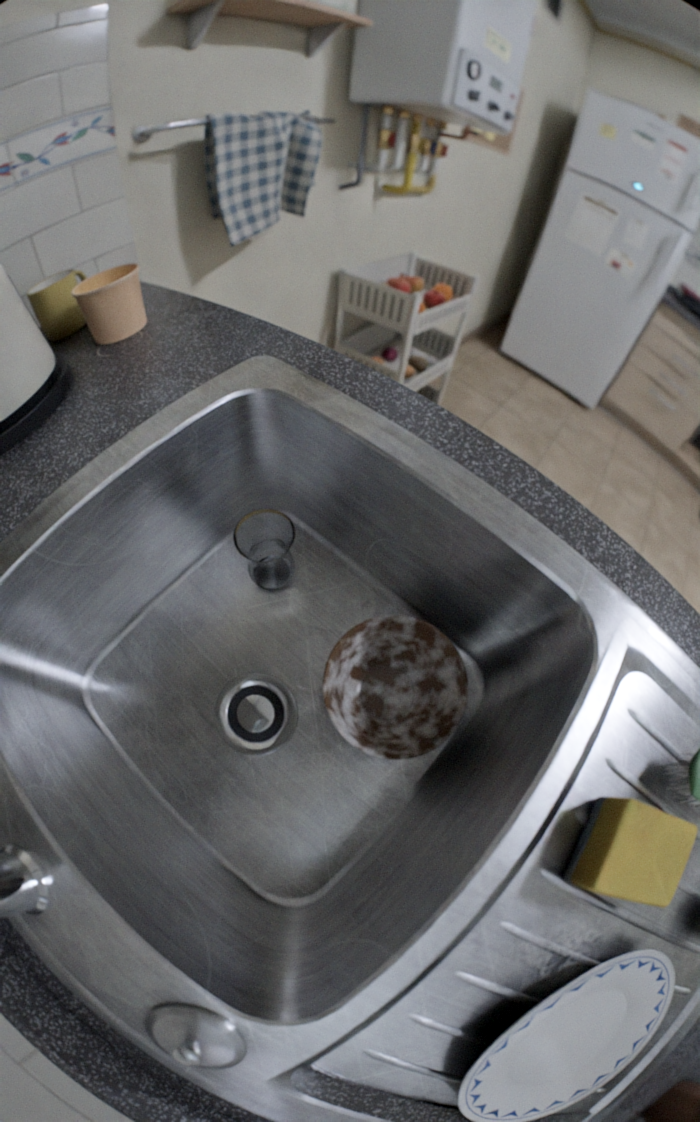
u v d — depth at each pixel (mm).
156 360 356
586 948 133
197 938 163
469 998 122
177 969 122
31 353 261
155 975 114
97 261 431
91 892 137
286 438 375
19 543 238
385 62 272
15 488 266
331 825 322
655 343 1323
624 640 238
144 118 243
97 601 334
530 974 128
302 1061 89
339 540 446
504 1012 112
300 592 435
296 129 386
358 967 147
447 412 336
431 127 515
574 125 808
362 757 357
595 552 275
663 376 1389
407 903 183
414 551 361
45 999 72
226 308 420
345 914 222
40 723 243
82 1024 72
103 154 261
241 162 402
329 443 337
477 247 1342
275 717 369
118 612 371
